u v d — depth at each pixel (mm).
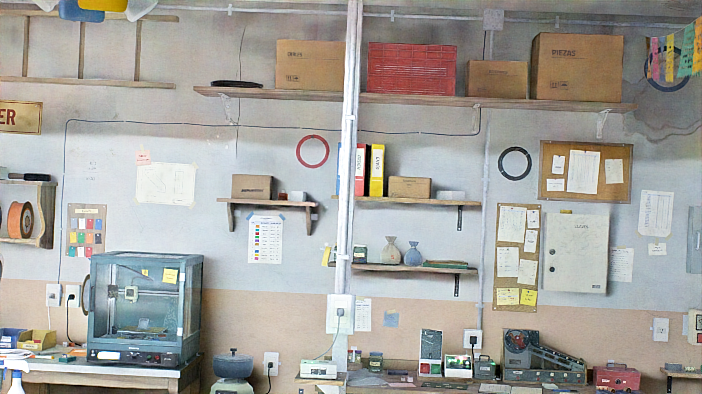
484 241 5464
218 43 5545
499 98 5171
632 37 5449
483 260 5463
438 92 5196
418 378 5207
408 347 5499
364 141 5510
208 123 5547
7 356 5065
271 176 5416
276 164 5531
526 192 5472
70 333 5579
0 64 5597
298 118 5526
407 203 5500
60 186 5582
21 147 5592
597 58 5161
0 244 5596
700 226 5334
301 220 5525
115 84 5470
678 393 5436
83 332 5576
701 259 5333
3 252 5596
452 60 5188
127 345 5030
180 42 5554
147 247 5561
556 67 5167
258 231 5532
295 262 5526
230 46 5542
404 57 5192
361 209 5511
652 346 5442
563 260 5377
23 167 5591
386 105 5505
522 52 5474
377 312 5506
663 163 5441
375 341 5507
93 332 5027
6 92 5596
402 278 5501
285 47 5230
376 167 5303
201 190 5548
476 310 5483
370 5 5510
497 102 5171
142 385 4976
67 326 5509
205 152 5548
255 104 5536
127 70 5567
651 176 5444
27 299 5589
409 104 5478
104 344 5035
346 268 3792
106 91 5571
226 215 5542
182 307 5007
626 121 5450
